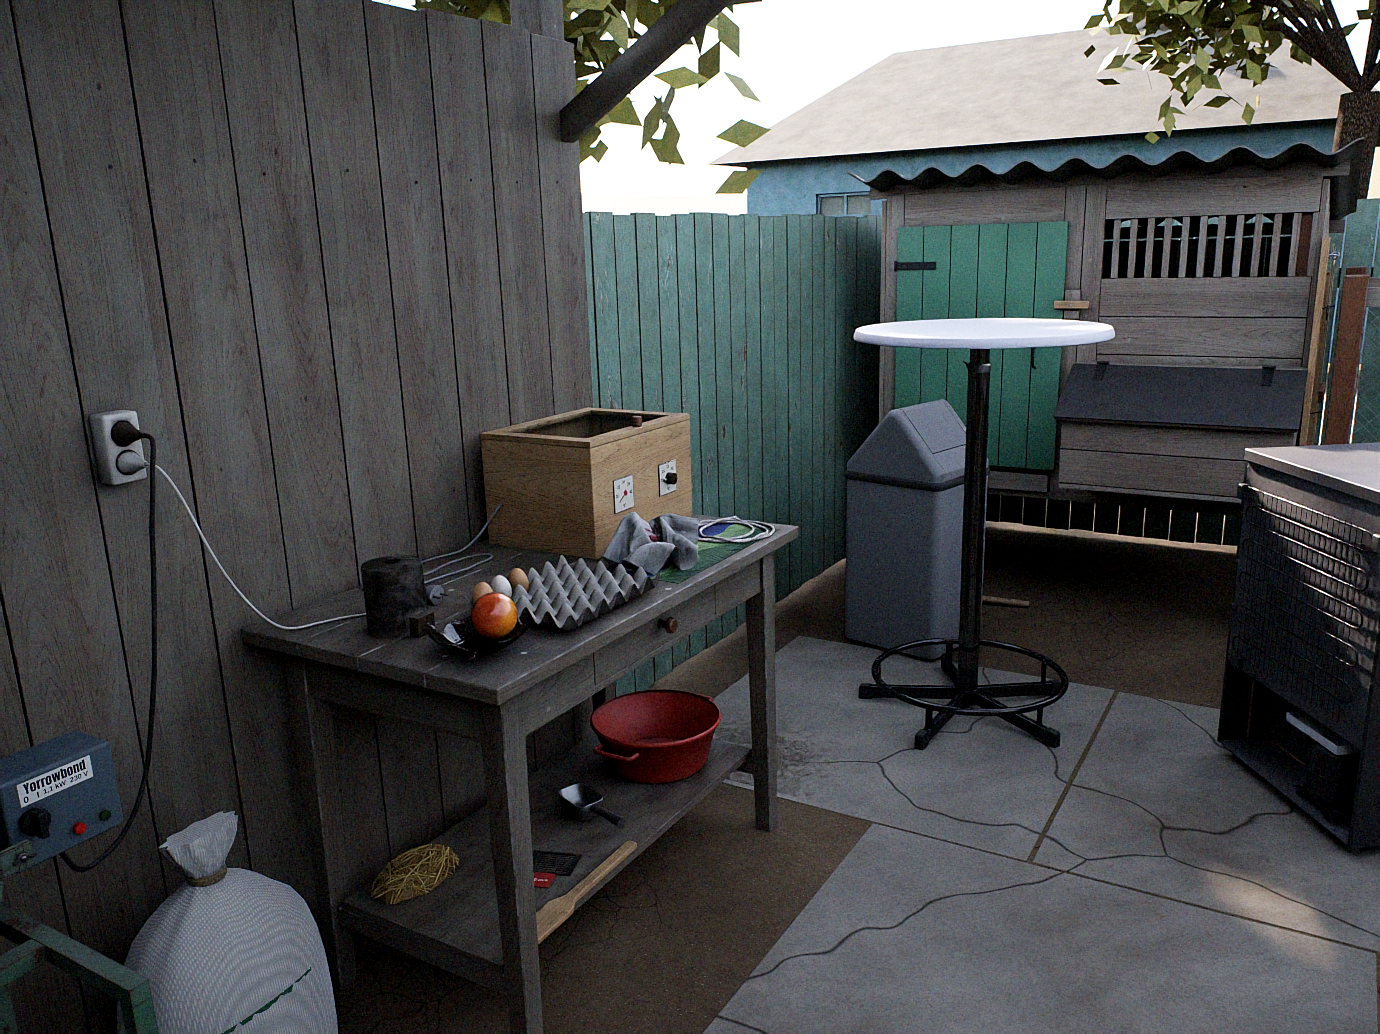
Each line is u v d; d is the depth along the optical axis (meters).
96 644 1.713
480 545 2.416
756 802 2.632
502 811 1.752
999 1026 1.960
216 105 1.793
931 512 3.510
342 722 2.173
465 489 2.412
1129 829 2.591
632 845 2.202
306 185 1.964
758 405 3.918
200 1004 1.629
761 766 2.597
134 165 1.686
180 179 1.752
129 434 1.649
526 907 1.809
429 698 1.795
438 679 1.683
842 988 2.073
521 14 2.520
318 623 1.928
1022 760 2.947
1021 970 2.107
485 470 2.381
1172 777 2.831
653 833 2.268
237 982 1.669
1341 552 2.385
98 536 1.697
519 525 2.367
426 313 2.253
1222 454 3.447
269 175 1.895
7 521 1.578
